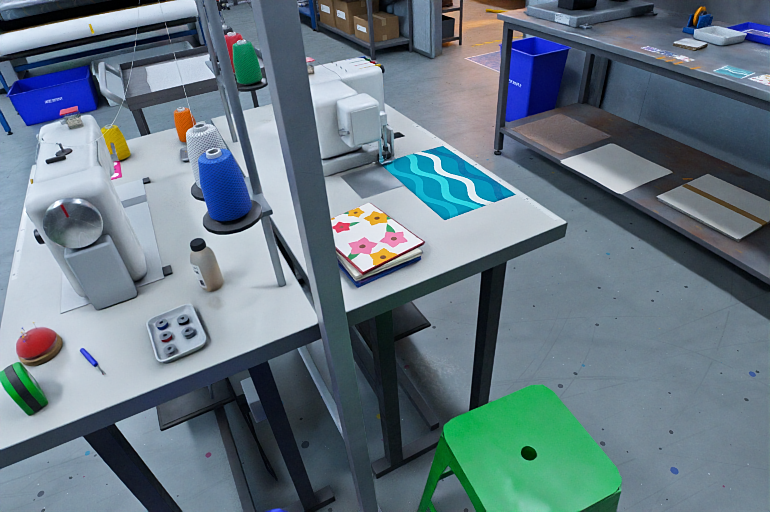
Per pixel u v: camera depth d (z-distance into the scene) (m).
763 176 2.272
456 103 3.586
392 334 1.042
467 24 5.493
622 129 2.677
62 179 0.826
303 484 1.209
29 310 0.904
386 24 4.606
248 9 7.108
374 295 0.879
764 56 1.710
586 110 2.911
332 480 1.385
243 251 1.010
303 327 0.827
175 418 1.402
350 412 0.933
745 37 1.874
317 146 0.590
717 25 2.073
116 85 4.004
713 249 1.830
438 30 4.436
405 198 1.134
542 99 3.042
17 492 1.393
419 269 0.929
